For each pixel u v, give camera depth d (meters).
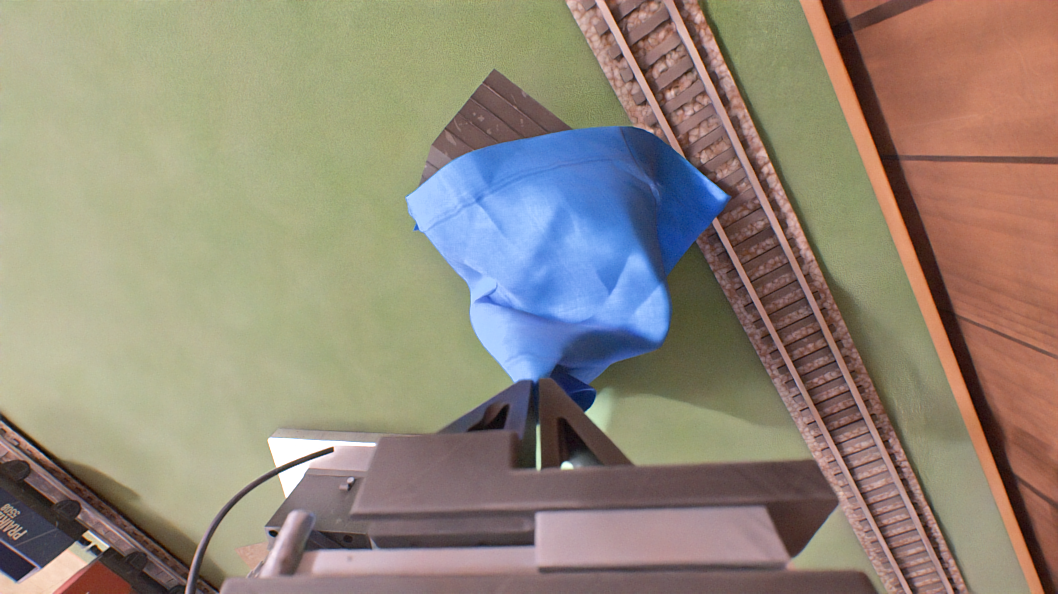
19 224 0.350
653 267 0.199
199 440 0.426
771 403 0.347
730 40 0.255
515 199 0.208
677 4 0.244
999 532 0.376
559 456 0.114
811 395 0.333
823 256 0.298
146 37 0.285
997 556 0.386
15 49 0.297
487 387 0.368
